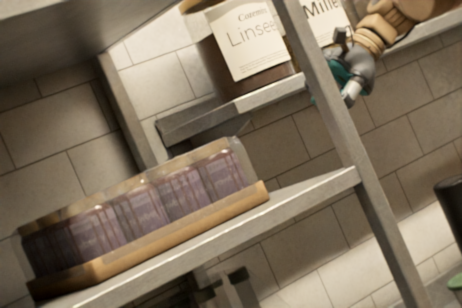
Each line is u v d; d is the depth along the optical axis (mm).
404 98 2325
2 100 1799
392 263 1480
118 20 1595
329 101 1467
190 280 1895
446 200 1965
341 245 2132
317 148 2156
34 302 1514
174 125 1960
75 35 1560
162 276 1261
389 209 1481
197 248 1296
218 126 1904
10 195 1767
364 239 2169
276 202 1419
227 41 1837
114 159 1891
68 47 1647
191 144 1989
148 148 1888
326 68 1477
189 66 2028
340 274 2113
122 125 1890
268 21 1868
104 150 1884
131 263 1362
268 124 2101
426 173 2309
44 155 1818
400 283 1481
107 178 1875
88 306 1199
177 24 2035
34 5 1250
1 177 1766
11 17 1232
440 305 2214
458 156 2376
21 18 1262
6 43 1383
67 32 1504
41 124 1828
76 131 1862
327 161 2162
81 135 1866
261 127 2089
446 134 2371
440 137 2358
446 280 2239
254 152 2066
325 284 2087
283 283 2032
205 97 2032
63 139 1845
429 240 2268
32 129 1817
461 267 2272
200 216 1430
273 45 1857
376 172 2229
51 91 1854
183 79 2013
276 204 1386
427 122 2347
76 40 1612
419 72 2369
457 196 1955
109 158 1886
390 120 2286
